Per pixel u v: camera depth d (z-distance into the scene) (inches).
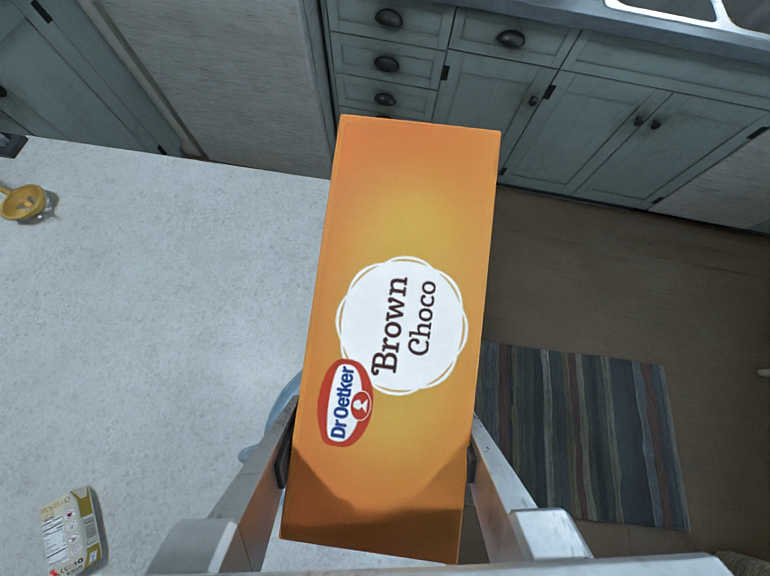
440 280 3.93
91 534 15.97
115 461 17.84
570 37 38.86
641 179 58.64
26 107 37.54
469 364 3.83
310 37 41.06
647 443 53.03
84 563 15.11
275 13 36.82
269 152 60.58
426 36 41.68
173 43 42.50
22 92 37.09
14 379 18.99
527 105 48.46
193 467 17.99
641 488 50.52
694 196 59.41
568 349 58.28
